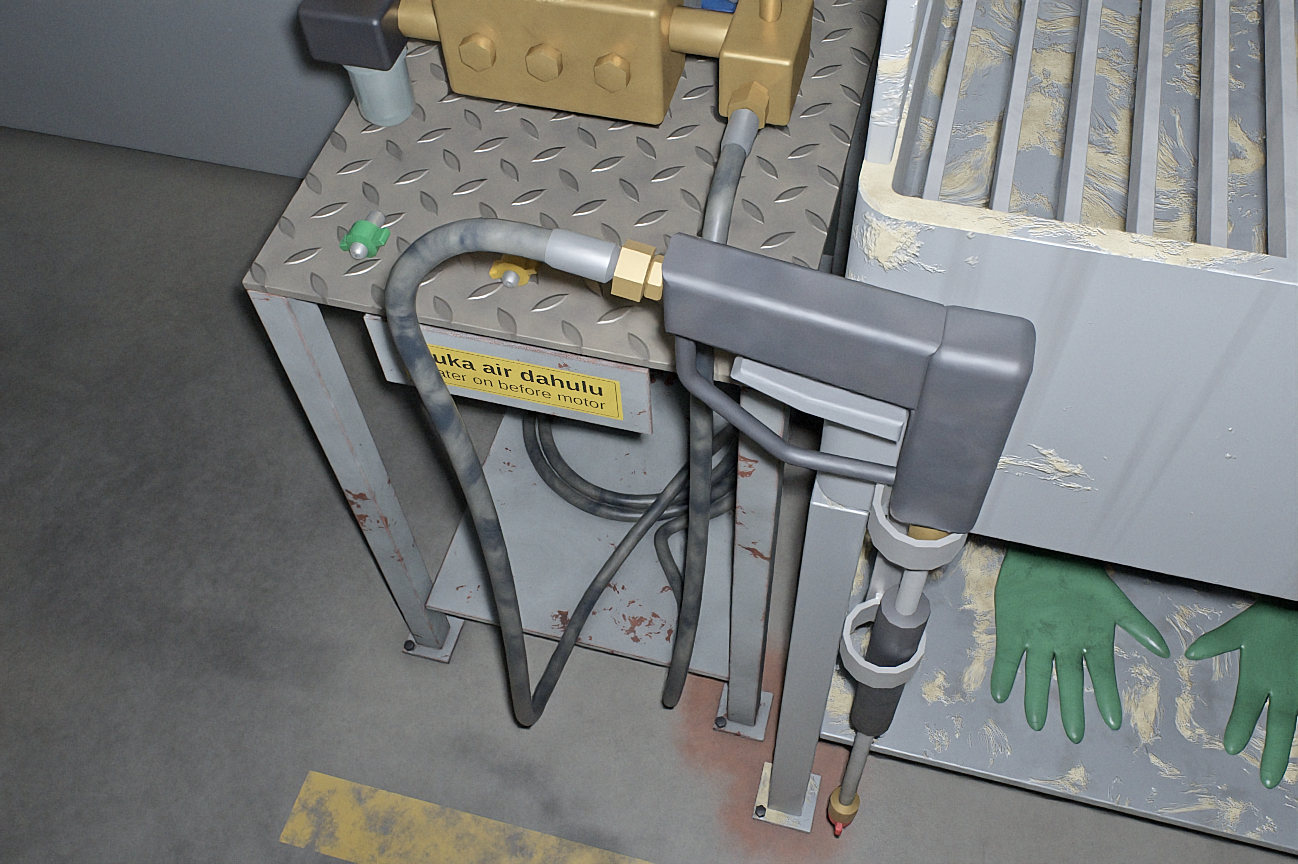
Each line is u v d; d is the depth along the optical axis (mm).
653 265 515
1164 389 540
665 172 859
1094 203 808
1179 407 547
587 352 774
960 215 497
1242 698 996
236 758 1247
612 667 1289
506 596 786
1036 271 502
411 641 1300
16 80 1710
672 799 1207
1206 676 1017
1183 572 655
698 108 896
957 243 501
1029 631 1040
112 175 1750
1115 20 914
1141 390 544
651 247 522
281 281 813
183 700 1285
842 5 959
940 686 1020
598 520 1268
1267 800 957
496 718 1261
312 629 1327
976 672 1026
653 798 1208
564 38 741
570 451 1318
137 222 1693
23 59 1669
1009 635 1037
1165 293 492
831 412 557
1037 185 819
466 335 791
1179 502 605
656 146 874
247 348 1557
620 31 725
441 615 1278
